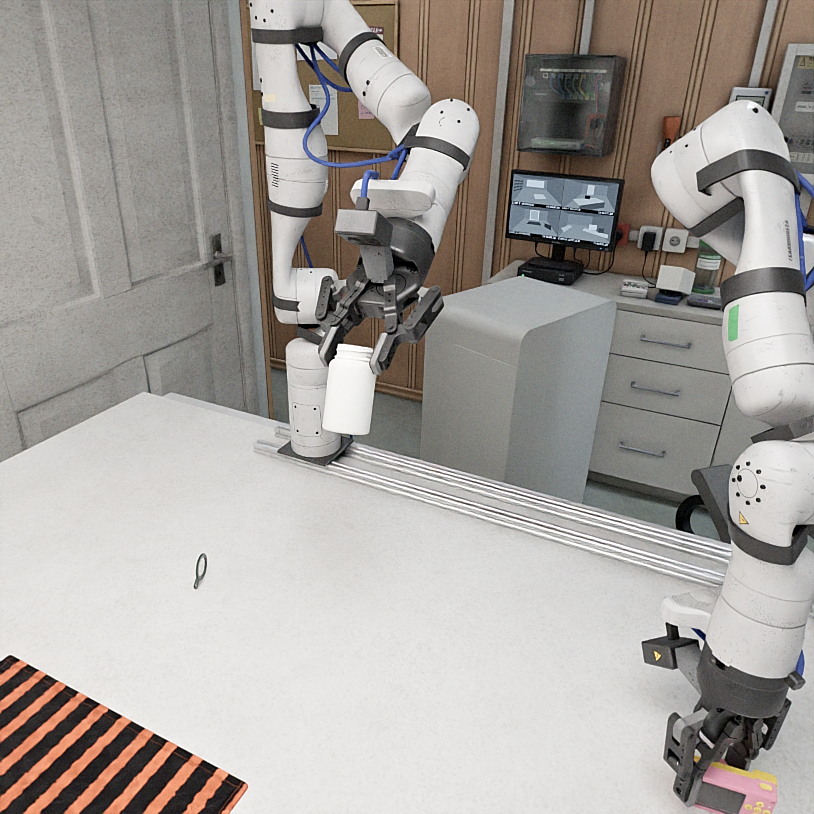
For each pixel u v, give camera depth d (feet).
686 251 8.460
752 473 1.715
